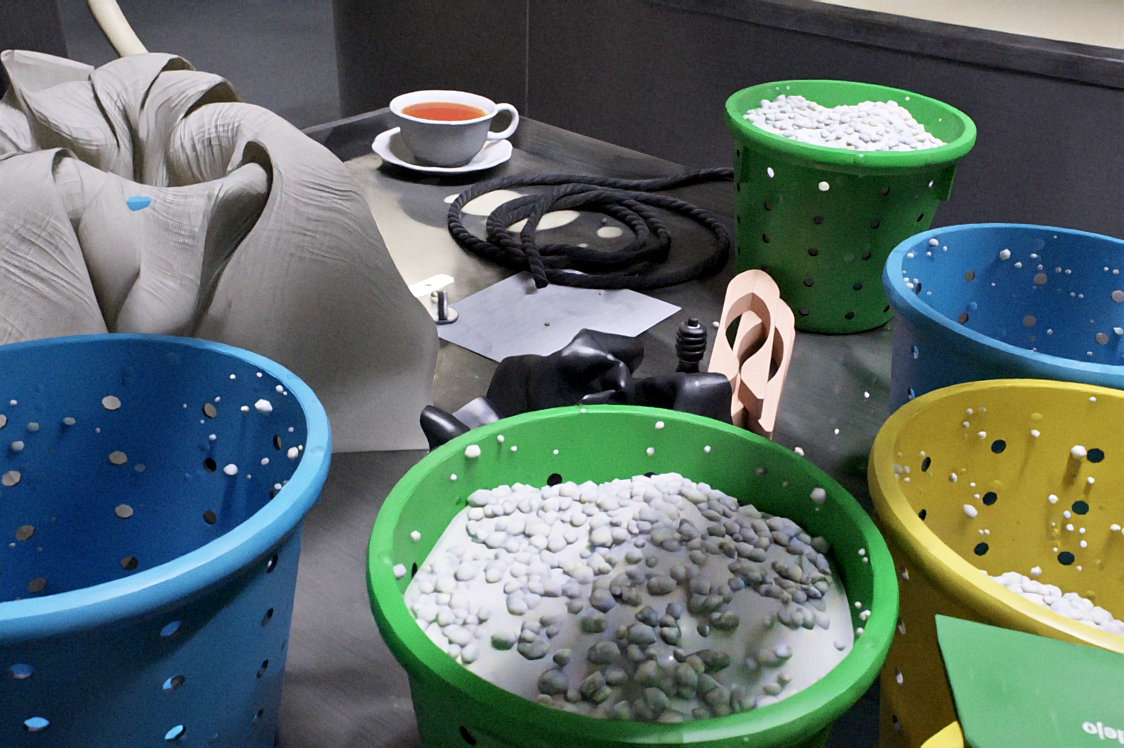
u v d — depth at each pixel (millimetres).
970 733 345
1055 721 354
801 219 869
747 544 438
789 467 473
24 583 545
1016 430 549
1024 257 720
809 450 773
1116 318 709
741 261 941
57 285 615
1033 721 353
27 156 625
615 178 1199
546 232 1068
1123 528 554
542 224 1082
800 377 859
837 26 1755
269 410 511
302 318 713
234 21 5073
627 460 505
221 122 792
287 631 494
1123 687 370
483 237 1048
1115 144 1593
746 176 889
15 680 396
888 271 647
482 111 1202
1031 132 1649
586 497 457
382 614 381
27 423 524
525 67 2144
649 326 911
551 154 1242
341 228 723
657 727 344
